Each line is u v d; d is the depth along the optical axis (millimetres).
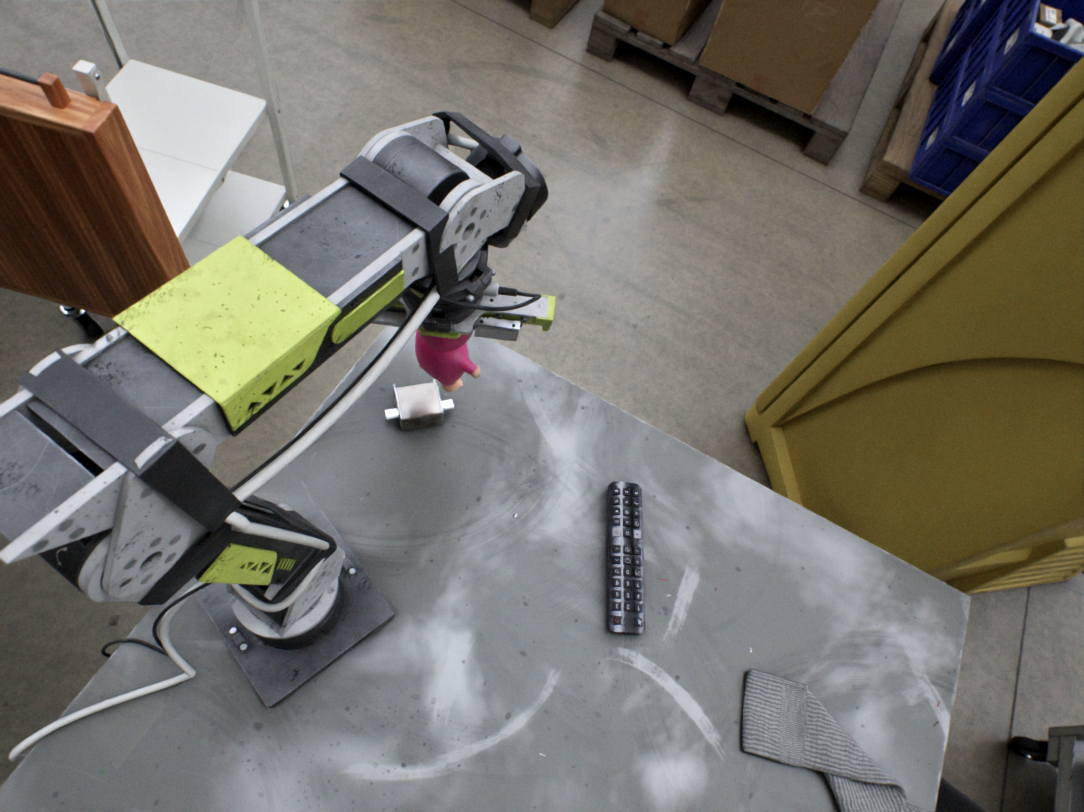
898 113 2692
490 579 750
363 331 1862
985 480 1201
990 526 1199
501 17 2600
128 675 652
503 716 688
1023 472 1129
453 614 726
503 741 678
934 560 1328
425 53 2433
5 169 1135
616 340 1988
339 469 780
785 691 735
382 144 393
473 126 455
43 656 1388
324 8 2454
